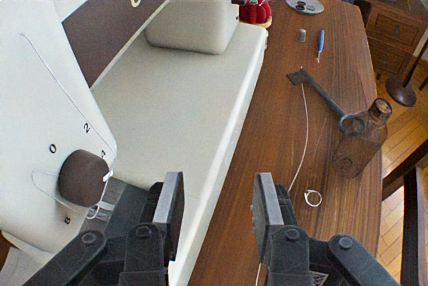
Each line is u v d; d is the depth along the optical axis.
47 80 0.091
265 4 0.477
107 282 0.086
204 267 0.269
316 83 0.400
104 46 0.127
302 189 0.315
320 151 0.344
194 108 0.290
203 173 0.246
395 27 1.072
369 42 1.218
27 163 0.090
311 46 0.472
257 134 0.363
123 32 0.139
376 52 1.243
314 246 0.087
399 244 0.908
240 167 0.336
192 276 0.264
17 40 0.071
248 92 0.330
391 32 1.107
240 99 0.298
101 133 0.139
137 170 0.250
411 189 0.415
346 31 0.508
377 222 0.282
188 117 0.283
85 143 0.126
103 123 0.141
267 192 0.110
